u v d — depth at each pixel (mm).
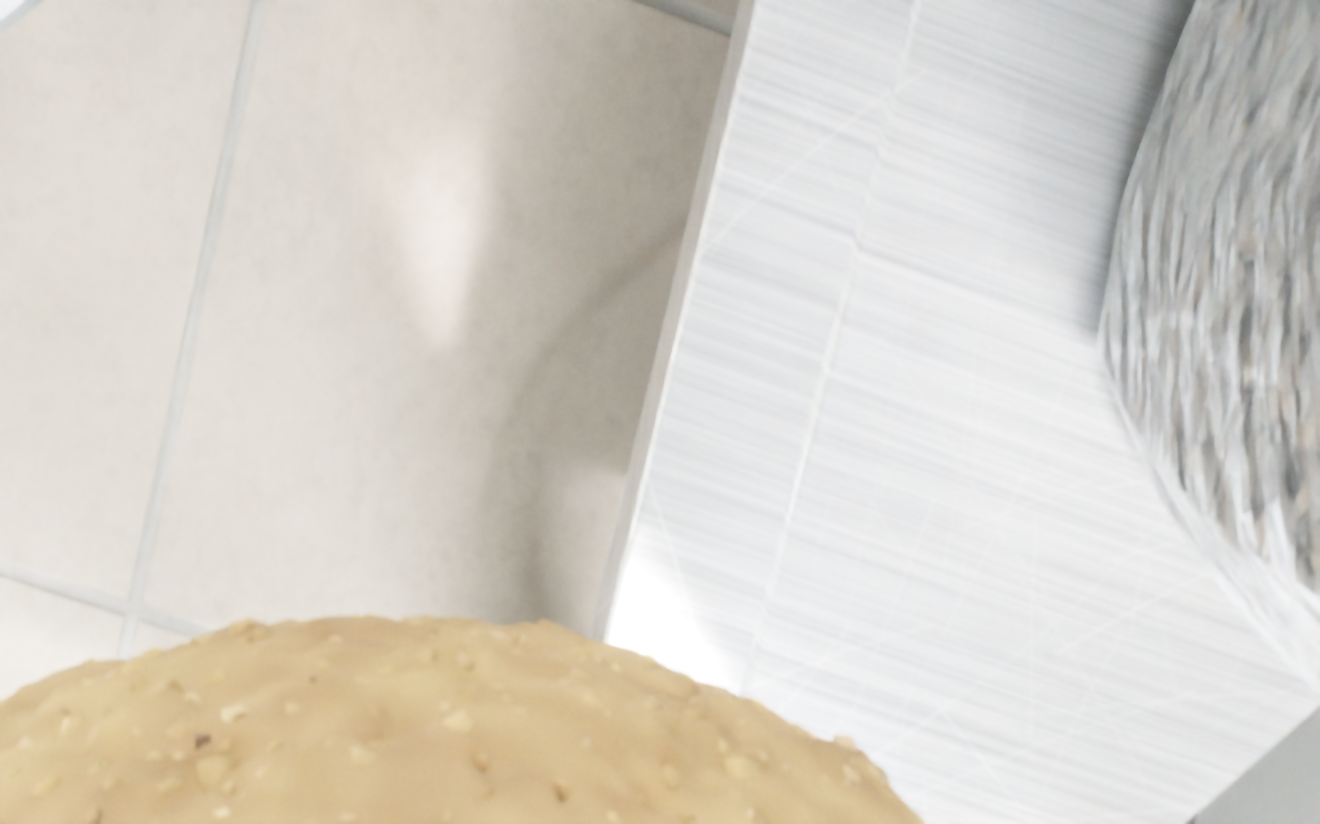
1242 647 871
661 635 855
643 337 1042
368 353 1033
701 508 848
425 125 1018
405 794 53
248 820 53
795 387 843
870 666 861
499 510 1050
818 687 861
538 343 1038
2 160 1007
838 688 861
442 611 1056
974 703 866
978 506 854
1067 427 851
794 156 829
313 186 1019
